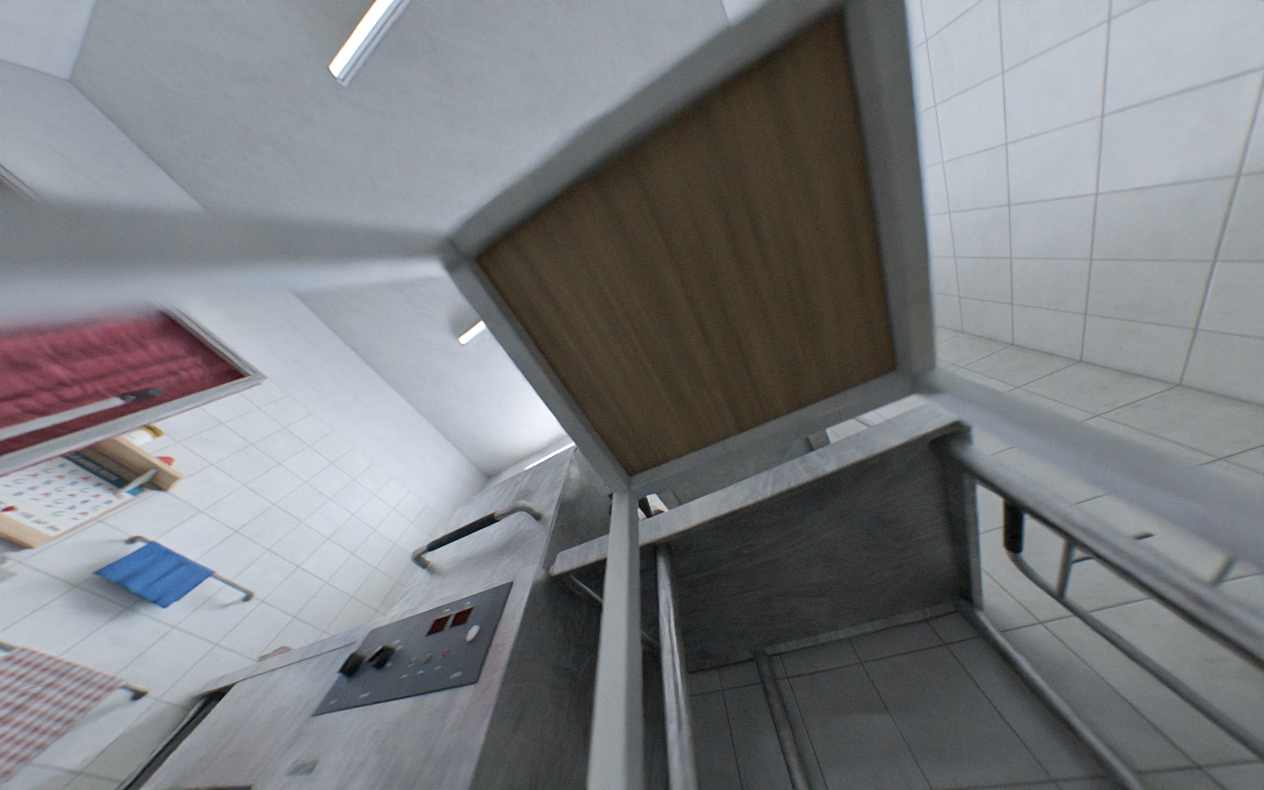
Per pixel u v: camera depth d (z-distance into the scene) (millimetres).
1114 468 179
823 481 455
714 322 329
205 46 1684
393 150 1914
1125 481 175
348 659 644
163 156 1957
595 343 346
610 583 301
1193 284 638
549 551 686
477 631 533
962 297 1194
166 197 1941
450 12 1598
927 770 526
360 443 2307
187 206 108
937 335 1345
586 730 506
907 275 272
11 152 1453
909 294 280
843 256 292
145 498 1339
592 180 271
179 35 1663
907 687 617
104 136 1801
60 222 80
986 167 890
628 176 268
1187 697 398
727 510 499
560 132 1848
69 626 1058
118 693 1075
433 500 2605
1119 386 808
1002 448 860
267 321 2136
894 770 546
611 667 234
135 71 1745
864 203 270
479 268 304
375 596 1916
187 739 916
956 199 1020
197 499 1473
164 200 1924
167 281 100
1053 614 582
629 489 414
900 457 469
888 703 615
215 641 1316
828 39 220
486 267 310
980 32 745
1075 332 892
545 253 302
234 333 1932
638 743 201
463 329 2494
